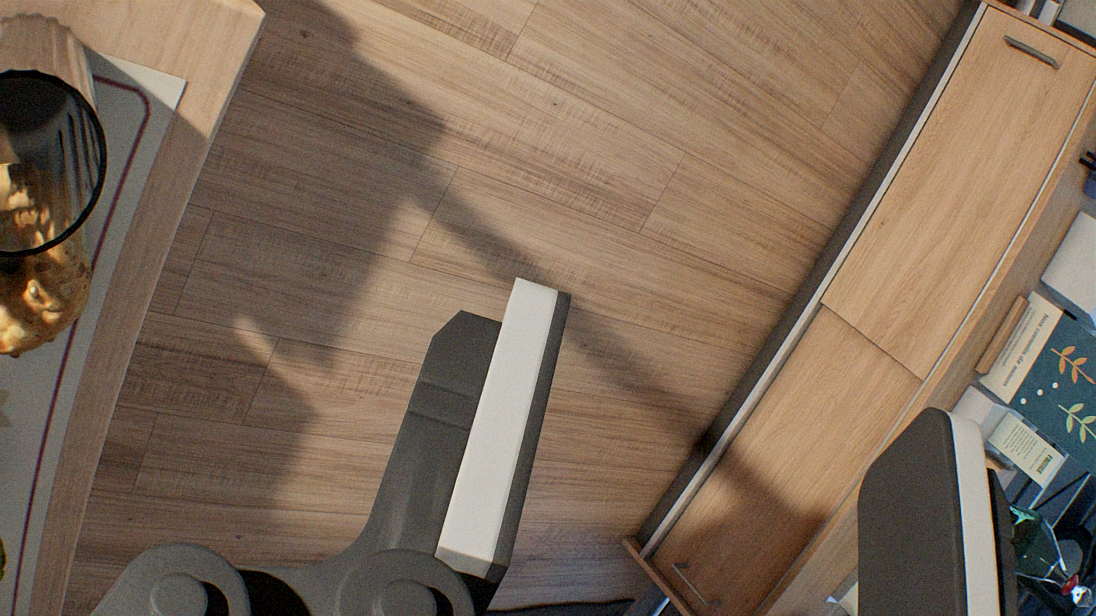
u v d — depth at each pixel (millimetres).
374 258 1419
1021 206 1682
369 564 72
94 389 405
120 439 1328
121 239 374
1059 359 1710
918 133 1899
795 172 1871
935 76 1924
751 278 1987
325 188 1302
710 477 2178
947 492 94
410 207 1403
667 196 1699
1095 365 1637
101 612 62
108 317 390
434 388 92
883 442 1830
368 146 1303
